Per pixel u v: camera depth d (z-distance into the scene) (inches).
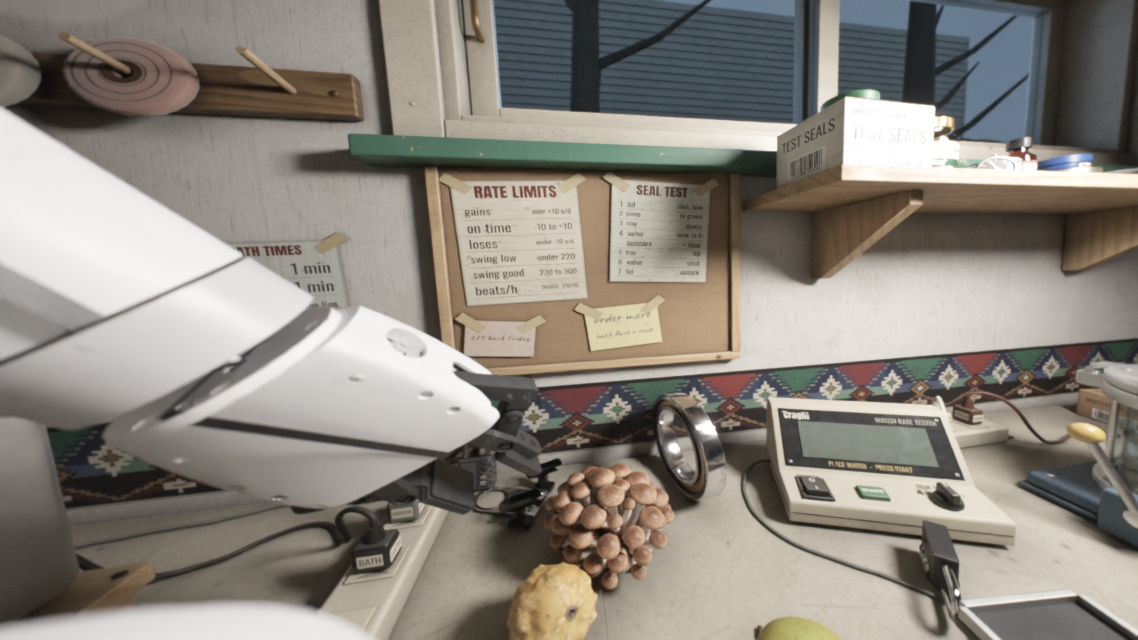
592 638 10.12
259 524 15.06
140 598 11.71
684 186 18.41
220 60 14.71
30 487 8.24
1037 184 14.32
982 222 22.80
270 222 15.62
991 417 23.65
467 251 16.82
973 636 8.28
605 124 17.99
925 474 15.04
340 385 5.16
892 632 10.10
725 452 19.99
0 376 3.26
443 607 11.15
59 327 3.34
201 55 14.58
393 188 16.38
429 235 16.86
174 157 14.76
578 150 16.03
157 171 14.70
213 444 4.86
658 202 18.24
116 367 3.62
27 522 8.16
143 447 4.62
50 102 13.43
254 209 15.46
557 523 11.95
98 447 15.30
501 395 7.32
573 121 17.69
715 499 16.00
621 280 18.30
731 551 13.08
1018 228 23.39
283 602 11.45
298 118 15.42
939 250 22.40
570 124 17.67
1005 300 23.82
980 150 21.66
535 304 17.72
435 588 11.83
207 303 4.12
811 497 14.11
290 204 15.69
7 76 12.36
